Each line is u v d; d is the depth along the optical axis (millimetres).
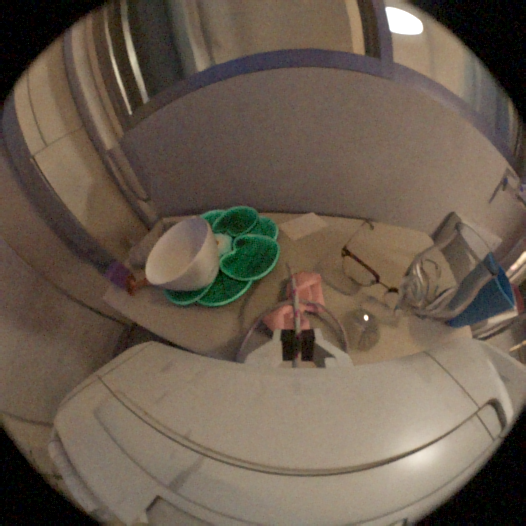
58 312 320
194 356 61
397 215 279
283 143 238
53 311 293
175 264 185
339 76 106
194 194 387
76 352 374
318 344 73
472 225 140
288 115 190
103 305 602
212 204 408
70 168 157
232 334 152
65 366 280
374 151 193
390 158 188
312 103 162
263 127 218
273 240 210
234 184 341
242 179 326
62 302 350
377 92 102
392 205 265
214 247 148
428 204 215
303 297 154
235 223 261
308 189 310
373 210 297
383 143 172
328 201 320
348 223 238
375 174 228
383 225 224
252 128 223
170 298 168
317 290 157
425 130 106
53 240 301
